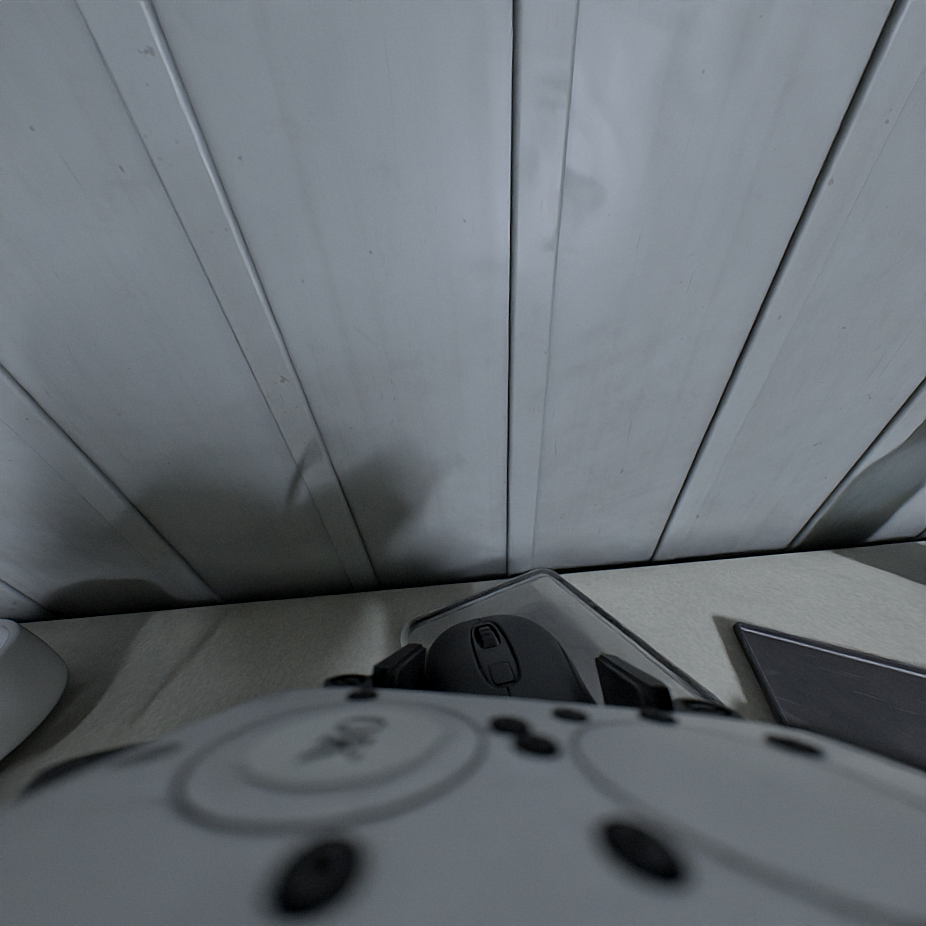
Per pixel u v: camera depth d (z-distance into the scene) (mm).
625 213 133
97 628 217
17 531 202
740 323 164
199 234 122
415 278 140
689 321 161
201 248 125
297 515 214
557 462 207
